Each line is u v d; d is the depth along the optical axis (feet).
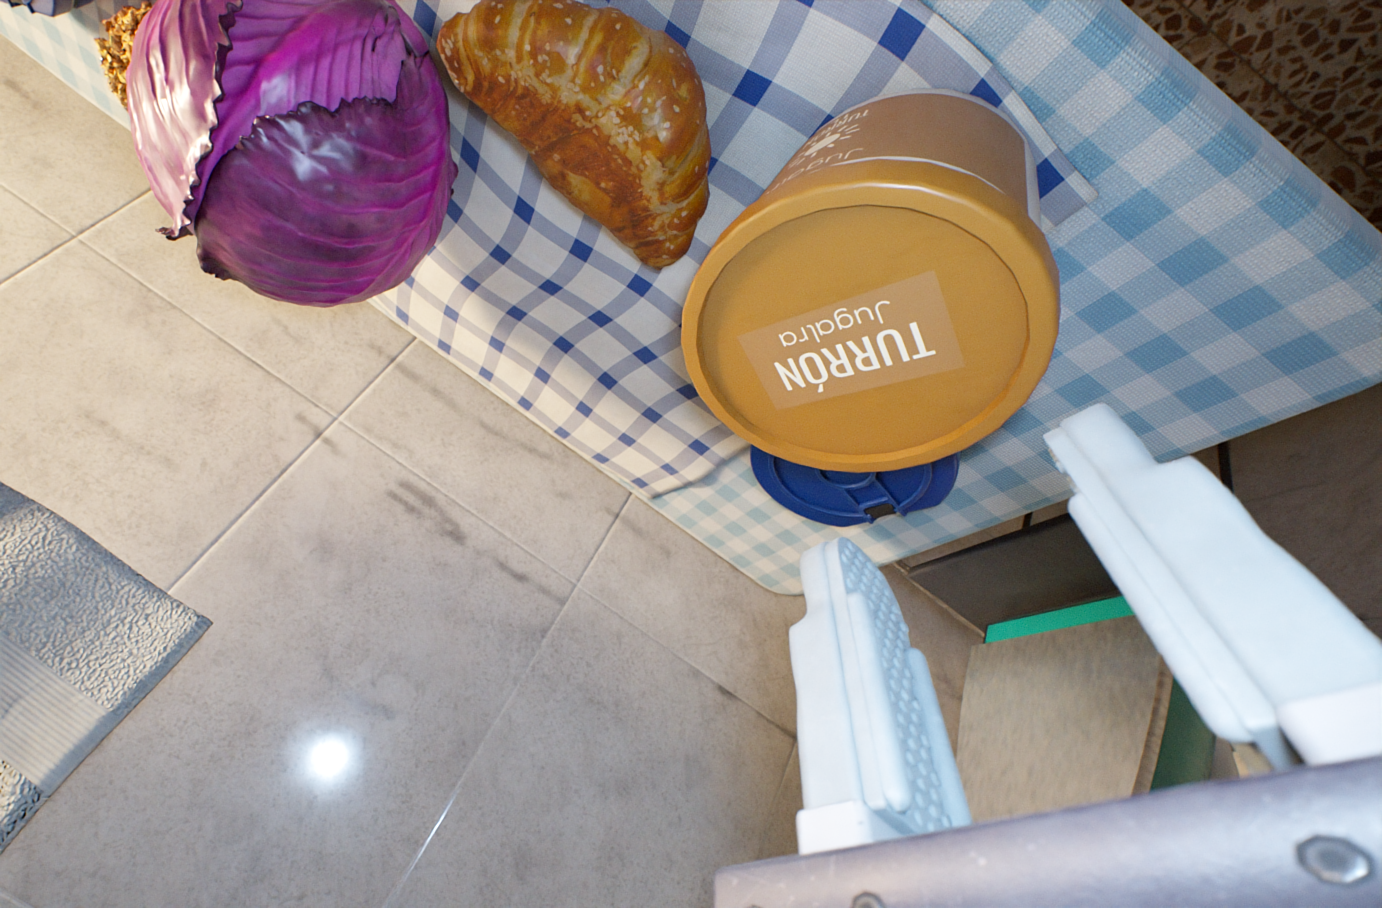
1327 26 2.320
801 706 0.406
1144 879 0.209
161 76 0.848
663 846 1.637
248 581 1.514
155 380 1.598
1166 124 0.719
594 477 1.948
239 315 1.733
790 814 1.790
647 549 1.925
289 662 1.485
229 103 0.839
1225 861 0.198
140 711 1.354
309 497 1.631
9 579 0.996
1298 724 0.225
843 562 0.469
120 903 1.239
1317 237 0.731
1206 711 0.254
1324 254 0.738
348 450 1.709
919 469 1.118
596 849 1.578
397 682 1.551
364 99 0.862
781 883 0.305
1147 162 0.750
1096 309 0.891
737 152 0.958
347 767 1.452
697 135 0.838
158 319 1.653
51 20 1.455
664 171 0.865
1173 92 0.702
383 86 0.905
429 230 1.075
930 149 0.653
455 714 1.572
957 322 0.687
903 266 0.667
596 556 1.858
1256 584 0.262
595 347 1.411
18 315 1.540
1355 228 0.726
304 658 1.499
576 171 0.931
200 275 1.734
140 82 0.870
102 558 1.064
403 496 1.718
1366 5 2.246
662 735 1.739
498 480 1.832
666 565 1.929
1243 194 0.732
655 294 1.226
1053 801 1.061
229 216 0.915
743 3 0.816
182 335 1.661
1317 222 0.724
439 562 1.690
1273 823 0.195
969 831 0.258
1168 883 0.204
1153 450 1.001
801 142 0.907
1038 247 0.600
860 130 0.726
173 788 1.329
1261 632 0.251
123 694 0.995
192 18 0.819
